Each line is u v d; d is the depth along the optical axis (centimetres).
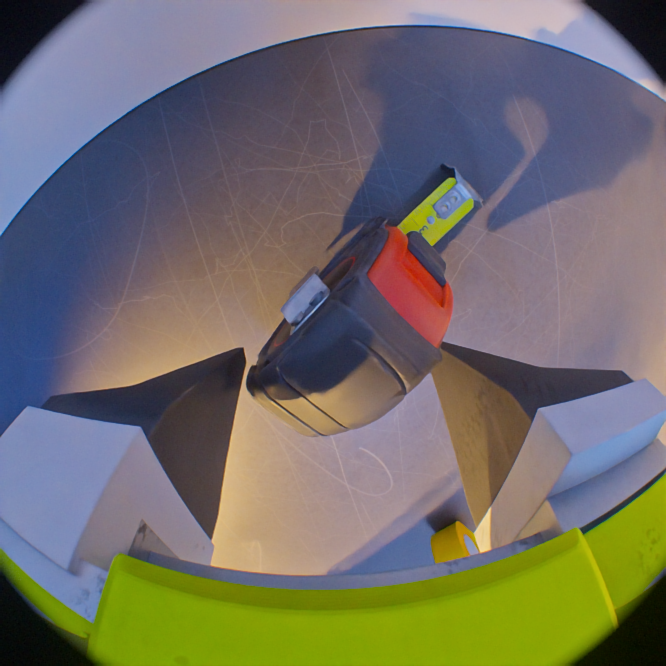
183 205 11.8
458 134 11.3
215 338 13.8
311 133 11.2
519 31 8.1
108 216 11.6
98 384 14.4
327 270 12.3
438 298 8.1
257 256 12.8
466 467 6.5
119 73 6.5
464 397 6.9
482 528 5.2
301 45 9.6
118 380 14.3
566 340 14.8
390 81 10.4
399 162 11.8
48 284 12.3
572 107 10.3
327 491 17.2
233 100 10.4
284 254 12.8
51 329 13.1
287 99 10.6
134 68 6.8
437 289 8.3
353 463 16.5
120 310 13.1
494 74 10.0
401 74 10.3
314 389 7.0
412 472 17.0
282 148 11.4
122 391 5.5
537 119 10.8
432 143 11.5
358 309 6.5
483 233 12.8
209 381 6.9
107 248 12.1
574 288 13.8
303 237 12.6
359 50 9.8
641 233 12.7
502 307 14.0
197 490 5.4
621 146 10.7
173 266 12.7
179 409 5.2
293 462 16.3
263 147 11.3
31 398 14.6
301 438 15.8
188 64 8.5
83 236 11.7
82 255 12.0
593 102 9.9
